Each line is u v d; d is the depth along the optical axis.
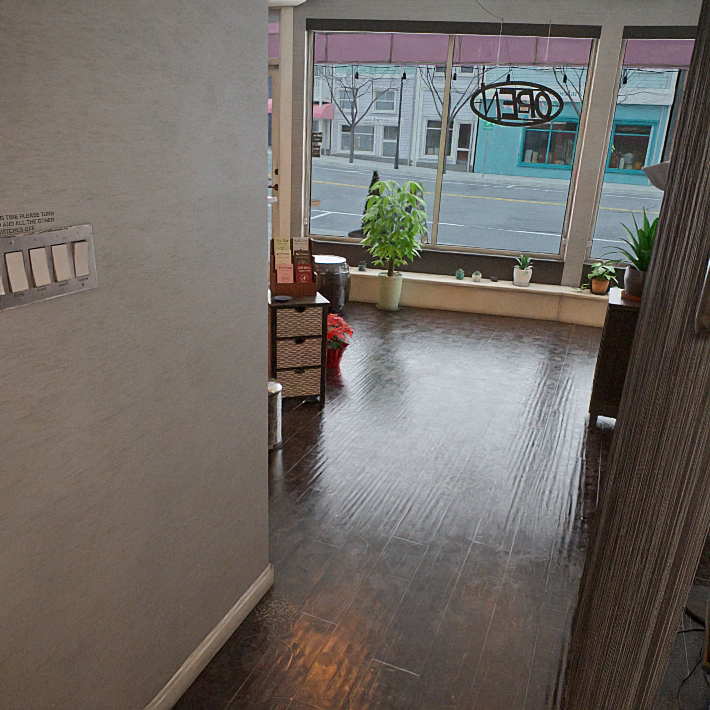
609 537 1.365
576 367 4.474
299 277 3.546
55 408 1.130
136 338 1.303
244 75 1.495
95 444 1.243
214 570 1.783
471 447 3.209
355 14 5.384
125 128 1.169
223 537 1.799
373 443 3.197
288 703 1.701
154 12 1.183
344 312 5.565
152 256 1.304
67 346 1.131
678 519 0.672
